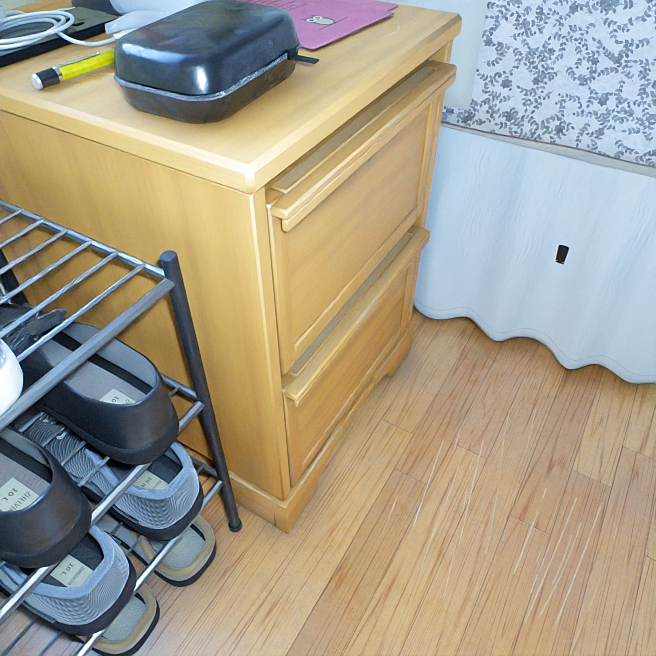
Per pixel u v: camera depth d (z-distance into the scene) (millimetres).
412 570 723
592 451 850
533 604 693
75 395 464
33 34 516
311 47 525
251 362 538
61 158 493
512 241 858
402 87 580
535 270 889
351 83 474
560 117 689
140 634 637
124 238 520
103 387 540
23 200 580
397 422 889
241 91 419
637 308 851
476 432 875
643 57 607
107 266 572
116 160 453
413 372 963
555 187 795
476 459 840
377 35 561
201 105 399
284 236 457
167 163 412
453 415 898
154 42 402
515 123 711
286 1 633
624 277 820
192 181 419
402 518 774
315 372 597
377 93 497
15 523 389
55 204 550
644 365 890
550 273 898
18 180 559
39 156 511
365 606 692
